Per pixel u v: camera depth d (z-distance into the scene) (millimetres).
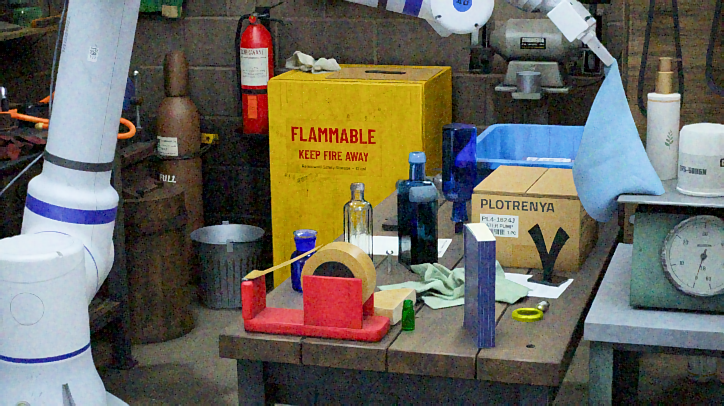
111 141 2324
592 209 2284
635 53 2556
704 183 2209
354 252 2228
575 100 5133
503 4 5131
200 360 4689
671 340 2143
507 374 2141
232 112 5551
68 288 2158
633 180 2229
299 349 2238
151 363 4666
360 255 2233
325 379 2294
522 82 4695
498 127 3302
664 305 2218
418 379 2245
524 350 2170
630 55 2559
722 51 2509
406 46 5276
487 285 2162
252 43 5304
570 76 5121
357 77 4943
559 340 2215
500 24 5151
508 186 2652
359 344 2212
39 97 5462
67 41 2271
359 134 4897
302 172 4993
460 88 5251
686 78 2539
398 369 2193
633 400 2704
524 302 2418
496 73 5200
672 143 2334
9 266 2122
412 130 4837
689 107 2549
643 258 2230
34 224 2316
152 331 4871
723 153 2199
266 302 2443
